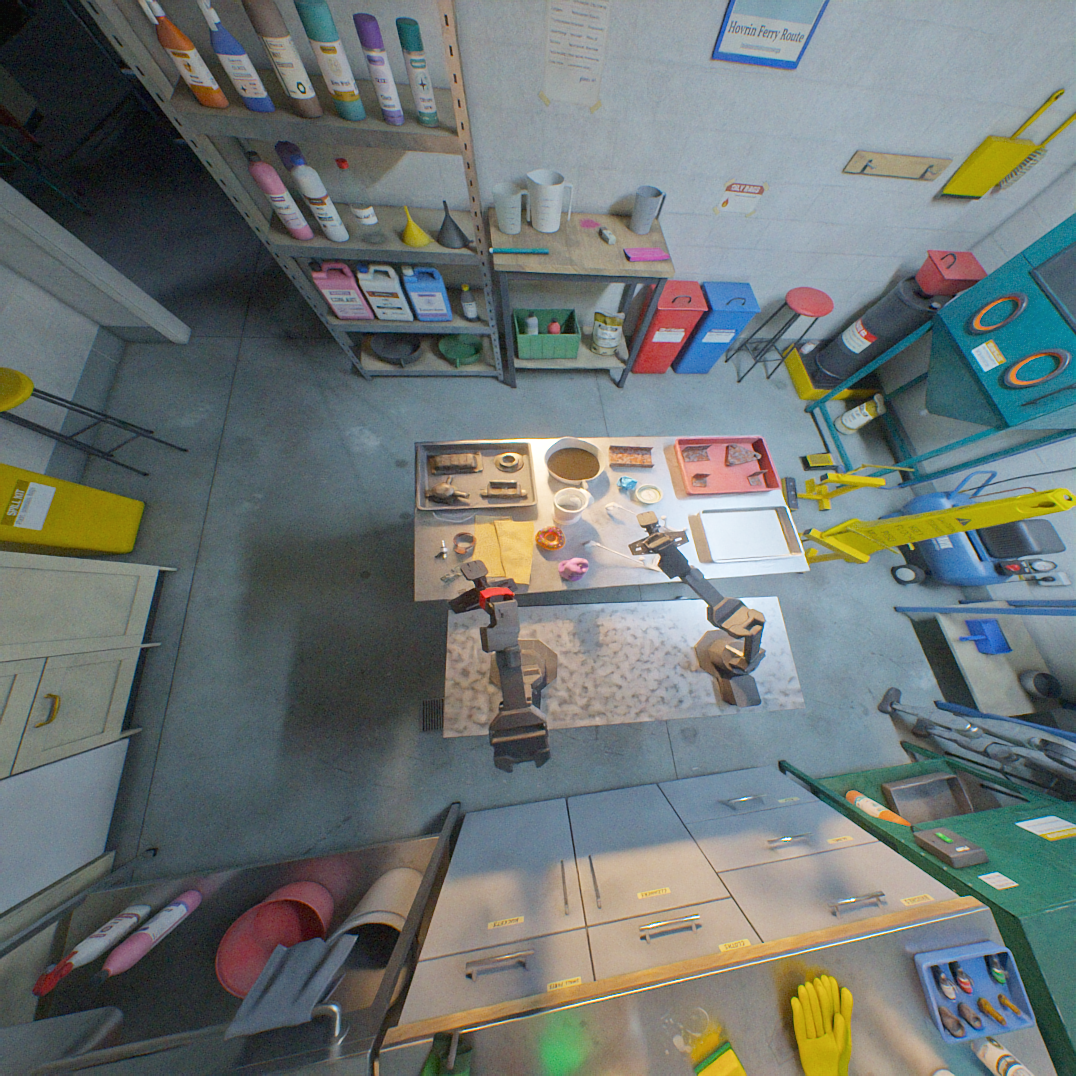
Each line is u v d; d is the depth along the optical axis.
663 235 1.596
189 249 2.375
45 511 1.411
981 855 1.024
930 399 1.873
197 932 1.156
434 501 1.056
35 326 1.696
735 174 1.491
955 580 1.853
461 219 1.517
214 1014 1.100
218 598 1.690
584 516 1.096
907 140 1.422
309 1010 0.703
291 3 0.991
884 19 1.106
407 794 1.516
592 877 1.021
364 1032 0.699
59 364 1.772
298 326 2.262
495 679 0.976
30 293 1.691
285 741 1.532
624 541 1.083
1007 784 1.395
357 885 1.236
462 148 1.114
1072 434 1.599
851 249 1.877
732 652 0.999
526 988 0.768
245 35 1.039
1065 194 1.593
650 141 1.359
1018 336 1.389
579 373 2.379
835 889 0.949
